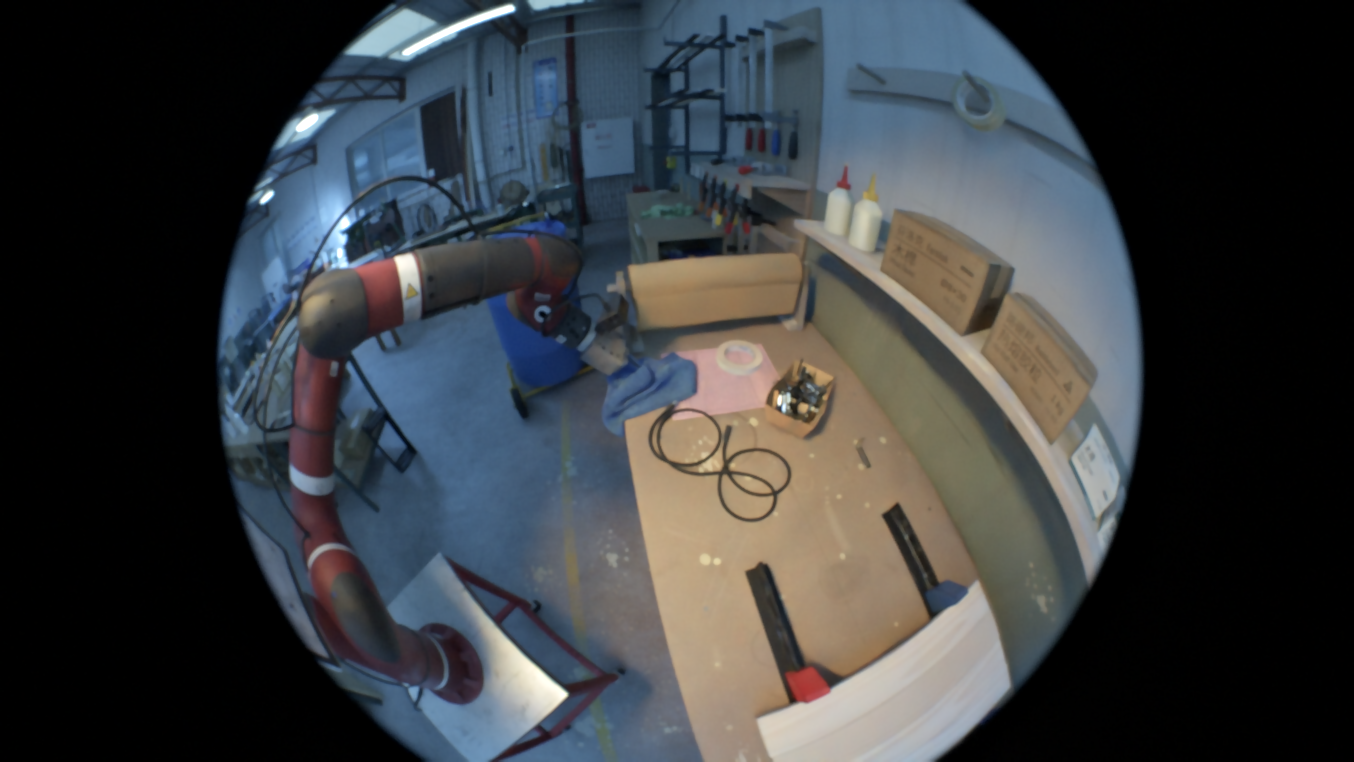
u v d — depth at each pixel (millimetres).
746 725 244
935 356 537
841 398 732
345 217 2857
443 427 1642
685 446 644
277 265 1918
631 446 644
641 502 551
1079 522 93
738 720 253
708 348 879
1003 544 317
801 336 922
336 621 117
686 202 1959
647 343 899
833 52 485
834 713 207
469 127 2968
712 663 334
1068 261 174
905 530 443
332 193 2402
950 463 503
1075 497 116
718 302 832
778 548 477
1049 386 186
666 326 846
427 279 289
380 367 2094
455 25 968
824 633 351
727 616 394
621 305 622
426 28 1002
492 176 3618
